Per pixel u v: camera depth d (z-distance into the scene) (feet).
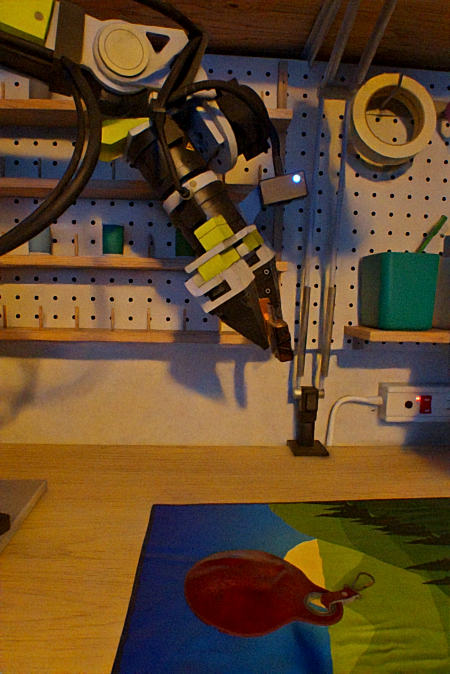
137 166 1.292
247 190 1.685
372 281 1.769
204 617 0.888
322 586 1.010
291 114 1.664
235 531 1.248
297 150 1.859
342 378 2.052
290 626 0.881
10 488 1.399
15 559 1.080
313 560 1.114
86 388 1.991
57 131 1.797
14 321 1.871
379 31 1.303
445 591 0.992
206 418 2.036
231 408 2.038
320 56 1.848
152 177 1.264
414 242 1.929
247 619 0.880
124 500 1.424
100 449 1.885
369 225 1.910
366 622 0.893
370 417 2.080
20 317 1.870
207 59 1.799
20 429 1.994
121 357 1.985
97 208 1.840
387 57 1.830
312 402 1.887
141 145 1.219
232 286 1.107
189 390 2.018
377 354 2.049
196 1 1.507
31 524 1.252
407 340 1.650
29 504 1.309
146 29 1.123
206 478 1.618
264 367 2.026
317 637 0.851
